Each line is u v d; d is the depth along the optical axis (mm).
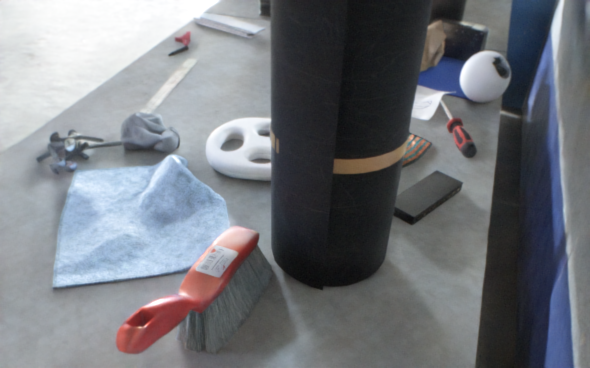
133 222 866
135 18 4025
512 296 1986
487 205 937
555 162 1847
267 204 920
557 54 2335
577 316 1215
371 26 540
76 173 964
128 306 738
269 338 704
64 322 714
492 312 1923
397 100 607
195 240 833
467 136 1050
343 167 641
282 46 586
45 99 3025
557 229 1594
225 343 694
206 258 675
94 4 4229
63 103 2996
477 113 1192
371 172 655
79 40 3676
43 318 718
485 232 881
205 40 1460
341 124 607
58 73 3280
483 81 1159
